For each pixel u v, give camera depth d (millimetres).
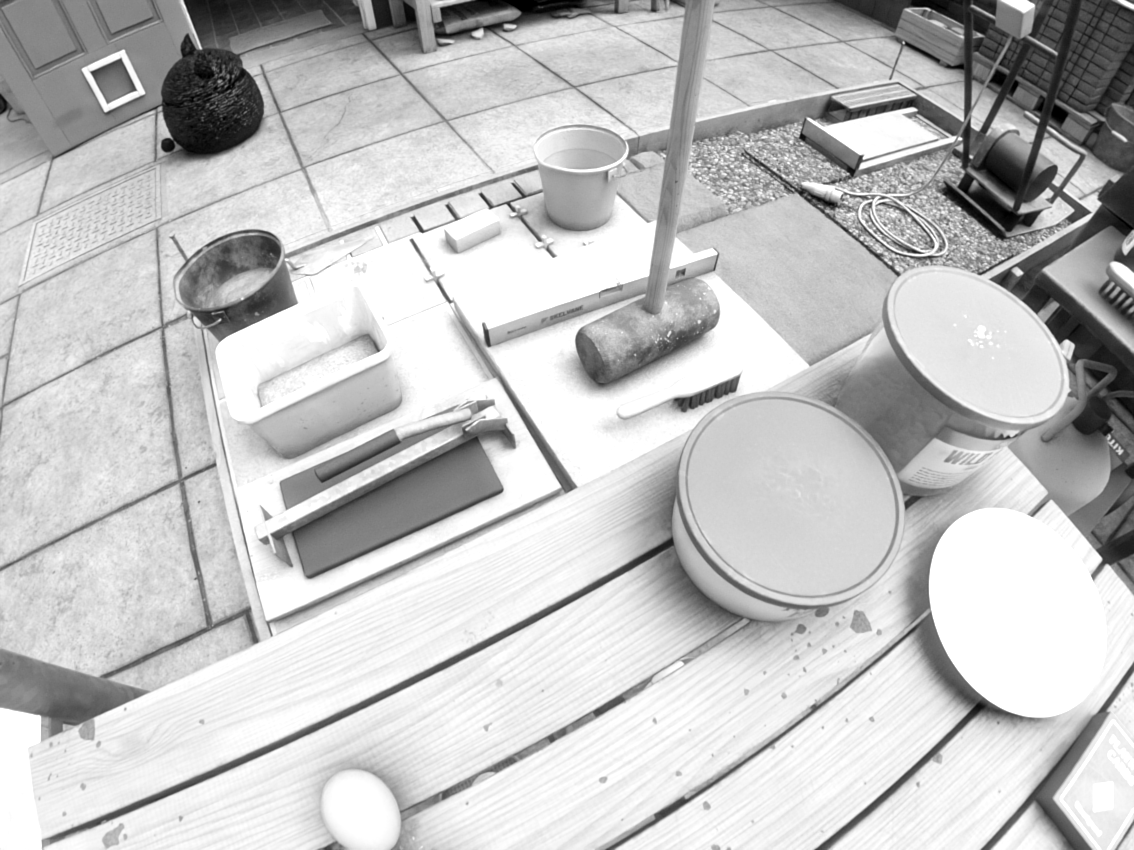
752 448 378
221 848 297
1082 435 819
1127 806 274
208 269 1226
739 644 376
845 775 324
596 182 1385
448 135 2071
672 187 859
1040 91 2317
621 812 318
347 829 277
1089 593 363
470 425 1030
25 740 446
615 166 1362
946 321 372
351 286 1149
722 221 1614
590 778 330
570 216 1491
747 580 326
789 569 331
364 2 2665
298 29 2901
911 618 380
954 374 345
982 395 335
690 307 1130
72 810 298
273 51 2736
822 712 348
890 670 361
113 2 1961
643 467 455
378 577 1010
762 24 2847
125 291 1640
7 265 1774
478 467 1069
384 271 1460
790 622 384
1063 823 281
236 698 352
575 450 1085
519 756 946
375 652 374
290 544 1002
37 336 1543
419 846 306
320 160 2008
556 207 1484
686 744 341
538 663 372
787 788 322
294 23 2975
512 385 1170
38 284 1700
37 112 2046
